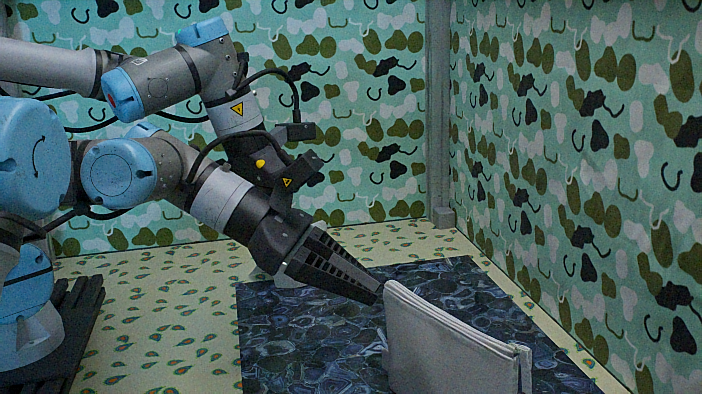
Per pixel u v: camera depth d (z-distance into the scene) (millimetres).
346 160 1308
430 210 1345
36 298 677
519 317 947
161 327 966
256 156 781
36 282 673
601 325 810
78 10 1123
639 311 728
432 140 1291
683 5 610
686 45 612
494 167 1090
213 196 645
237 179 663
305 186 1306
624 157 726
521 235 1013
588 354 846
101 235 1250
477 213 1189
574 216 848
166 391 806
